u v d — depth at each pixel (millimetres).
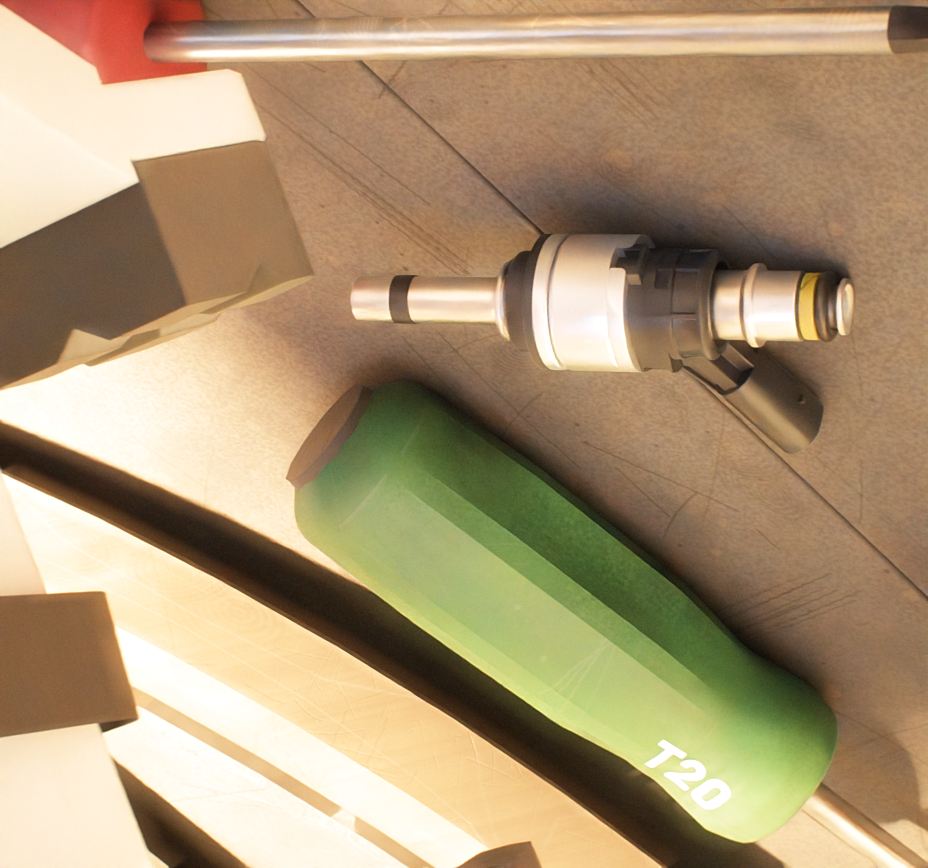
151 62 392
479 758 488
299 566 516
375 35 369
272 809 490
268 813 492
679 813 524
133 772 504
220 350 472
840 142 368
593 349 391
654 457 441
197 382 483
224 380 478
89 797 132
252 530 513
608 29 350
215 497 510
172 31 387
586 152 392
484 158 403
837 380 406
